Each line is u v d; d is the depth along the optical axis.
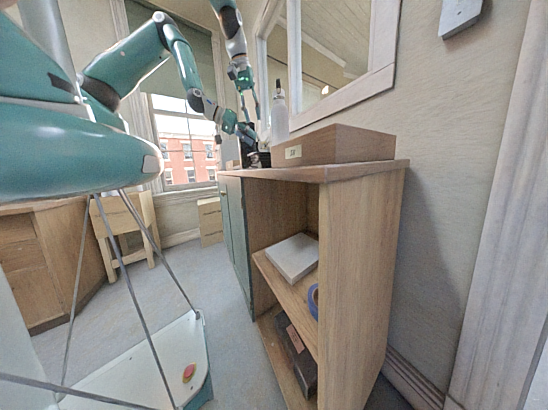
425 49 0.390
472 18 0.306
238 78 0.437
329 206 0.213
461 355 0.387
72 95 0.227
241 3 1.485
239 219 0.737
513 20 0.283
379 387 0.548
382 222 0.365
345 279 0.273
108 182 0.253
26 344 0.320
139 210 1.243
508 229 0.306
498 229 0.316
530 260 0.288
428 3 0.376
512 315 0.313
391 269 0.470
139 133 1.470
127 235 1.513
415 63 0.410
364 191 0.281
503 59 0.296
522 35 0.277
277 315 0.674
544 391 0.514
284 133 0.467
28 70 0.181
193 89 0.435
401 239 0.490
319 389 0.286
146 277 1.233
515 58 0.285
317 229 0.807
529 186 0.281
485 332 0.347
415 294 0.473
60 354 0.724
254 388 0.567
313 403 0.456
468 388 0.384
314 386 0.467
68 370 0.660
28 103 0.181
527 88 0.271
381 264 0.399
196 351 0.518
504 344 0.326
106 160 0.234
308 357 0.519
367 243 0.320
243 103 0.490
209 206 1.652
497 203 0.313
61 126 0.190
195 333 0.576
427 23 0.382
